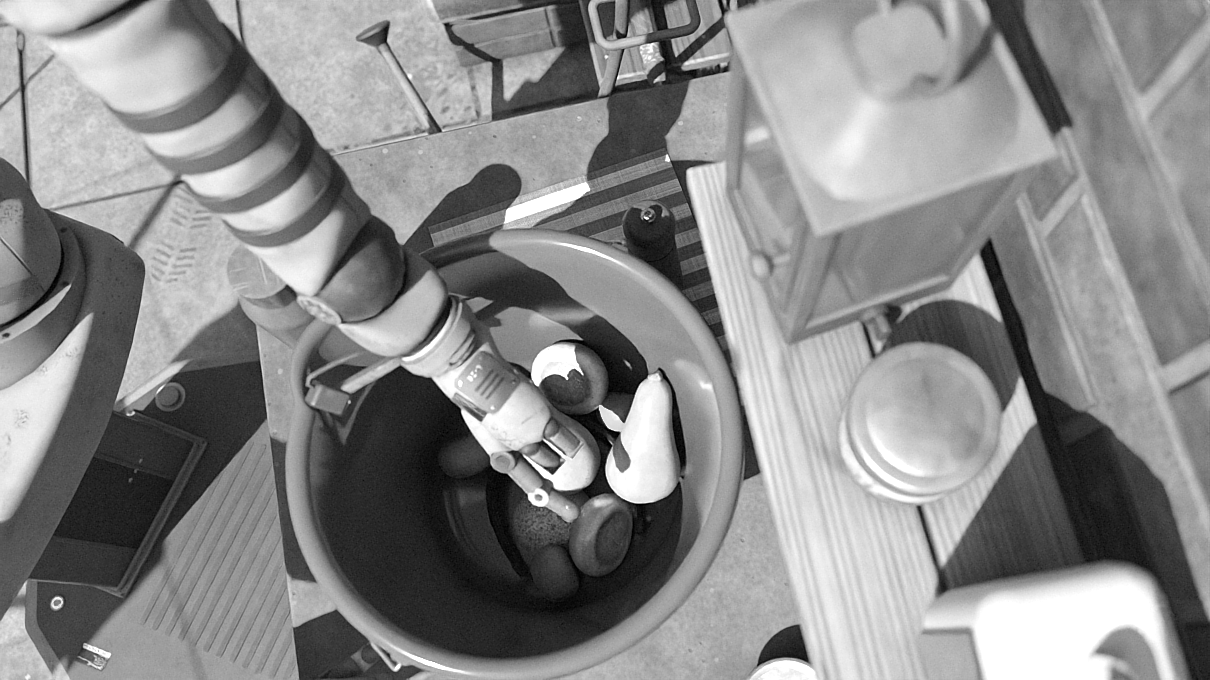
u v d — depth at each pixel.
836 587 0.585
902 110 0.436
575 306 0.921
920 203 0.449
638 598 0.814
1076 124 0.535
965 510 0.599
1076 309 0.586
